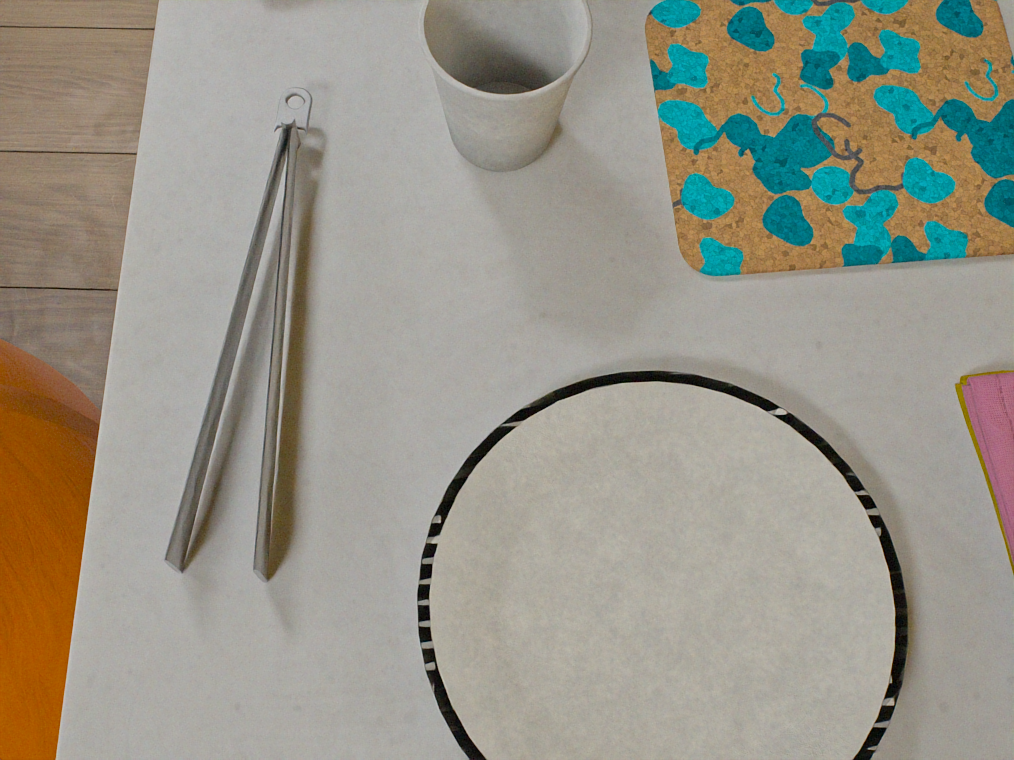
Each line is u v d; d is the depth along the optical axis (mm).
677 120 665
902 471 601
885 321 628
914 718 562
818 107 667
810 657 566
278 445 609
